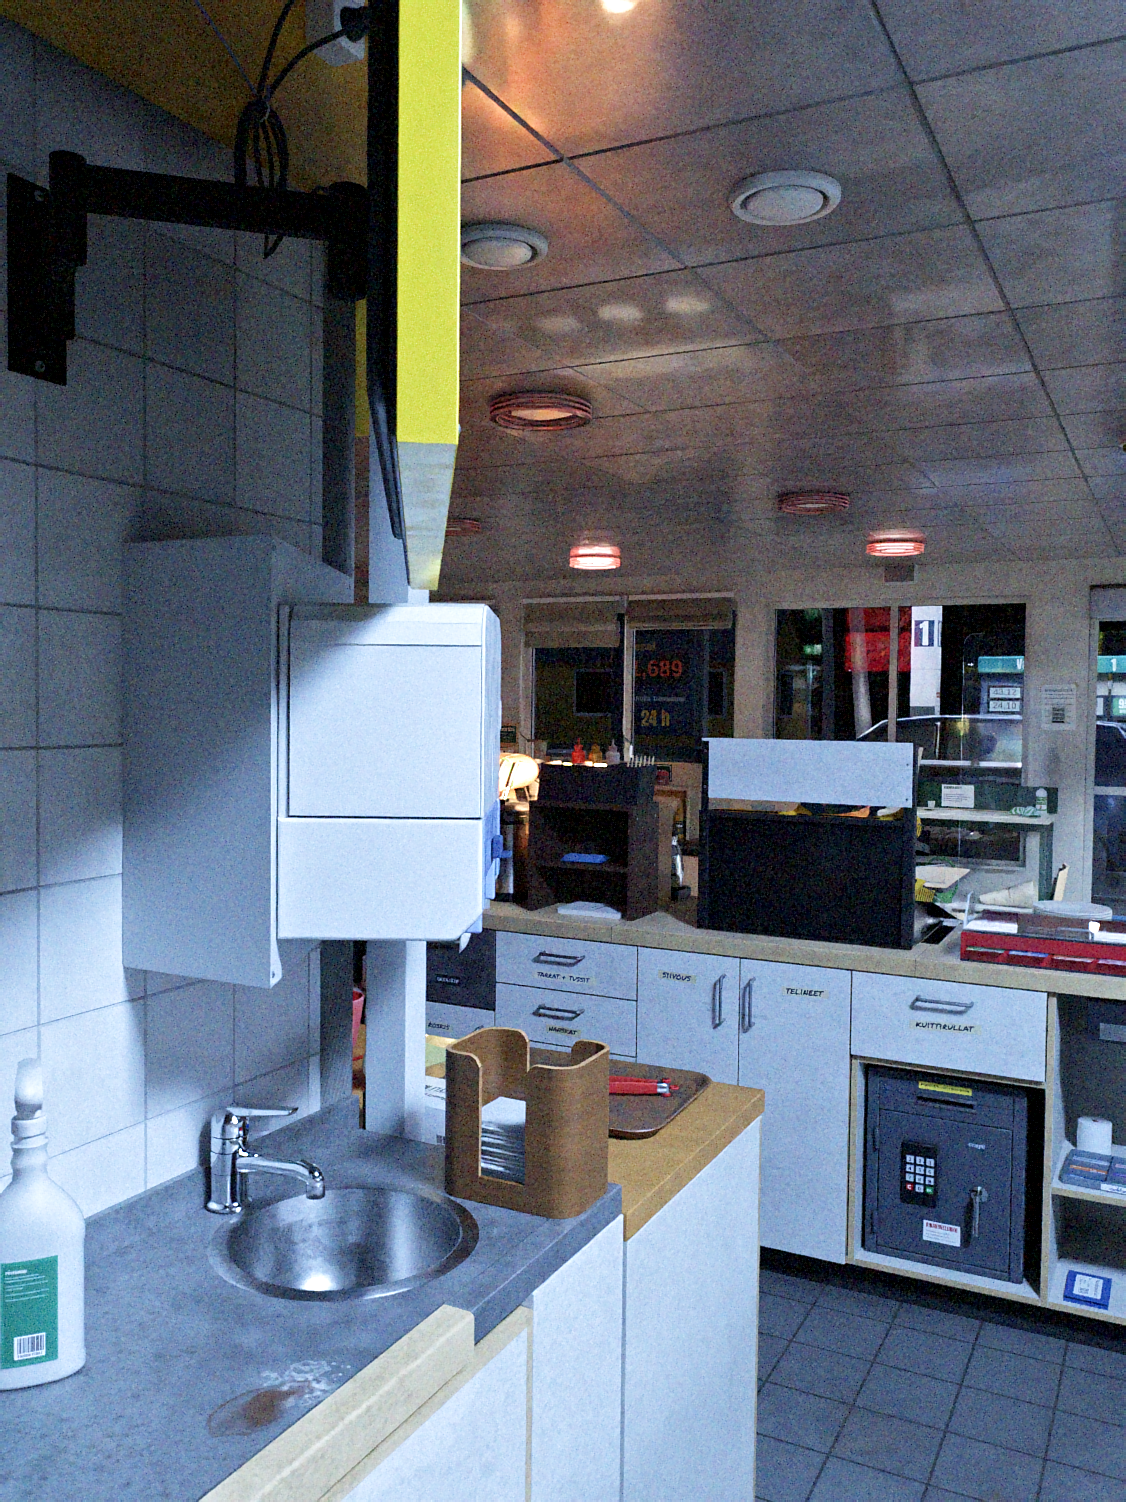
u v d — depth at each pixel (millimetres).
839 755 3196
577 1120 1490
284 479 1629
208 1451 1022
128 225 1381
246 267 1553
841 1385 2765
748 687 8953
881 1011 3075
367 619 1314
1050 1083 2914
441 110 692
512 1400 1341
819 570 8685
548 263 2669
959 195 2309
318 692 1310
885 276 2726
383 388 803
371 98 786
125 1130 1415
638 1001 3385
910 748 3111
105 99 1347
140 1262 1361
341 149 1591
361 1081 2139
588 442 4515
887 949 3145
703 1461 1889
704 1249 1867
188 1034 1500
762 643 8894
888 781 3139
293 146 1507
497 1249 1403
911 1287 3139
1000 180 2220
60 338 1267
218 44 1389
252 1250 1483
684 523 6550
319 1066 1730
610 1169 1750
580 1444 1500
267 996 1628
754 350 3311
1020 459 4735
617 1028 3417
